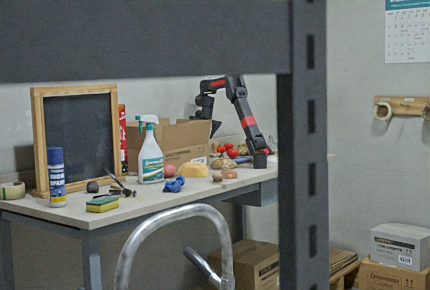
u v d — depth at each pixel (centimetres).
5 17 19.2
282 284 39.2
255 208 339.7
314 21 33.9
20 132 219.7
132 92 261.6
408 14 318.3
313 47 33.9
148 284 276.1
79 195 206.6
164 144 240.1
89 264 175.7
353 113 346.8
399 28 322.4
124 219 180.6
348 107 348.5
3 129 214.3
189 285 298.7
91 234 175.4
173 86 281.6
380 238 317.8
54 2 20.6
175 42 25.5
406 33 320.2
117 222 184.3
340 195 358.8
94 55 22.1
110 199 184.0
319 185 35.4
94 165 224.0
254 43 29.9
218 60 27.8
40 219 193.4
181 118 287.2
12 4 19.4
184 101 288.2
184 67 26.0
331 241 366.8
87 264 176.4
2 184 207.2
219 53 27.8
